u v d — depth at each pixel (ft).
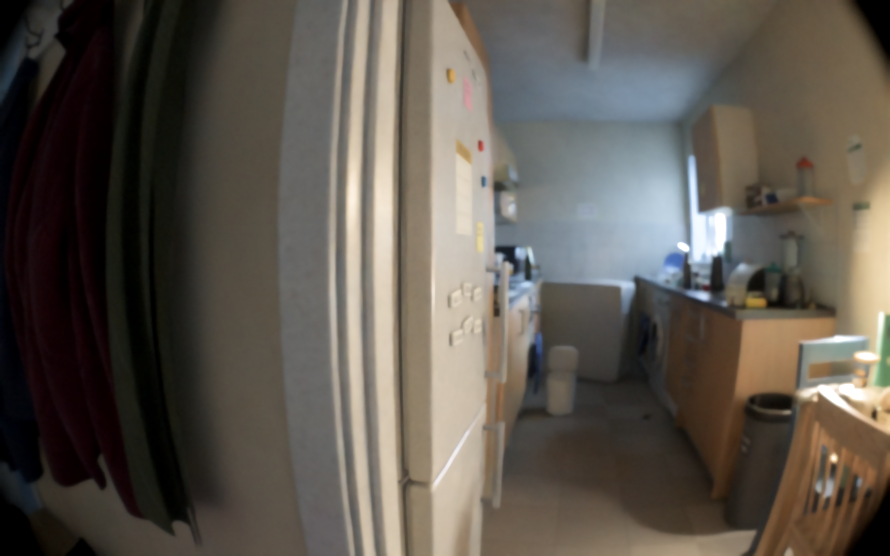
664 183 14.125
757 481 4.155
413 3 2.441
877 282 3.525
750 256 8.341
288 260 1.230
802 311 4.802
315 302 1.210
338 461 1.223
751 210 6.895
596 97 12.268
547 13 7.523
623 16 7.210
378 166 1.324
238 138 1.327
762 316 5.014
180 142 1.303
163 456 1.327
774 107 6.352
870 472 1.763
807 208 5.524
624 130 14.417
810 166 4.825
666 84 10.438
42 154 1.334
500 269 4.013
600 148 14.709
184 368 1.449
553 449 7.887
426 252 2.489
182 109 1.293
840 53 3.636
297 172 1.210
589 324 12.413
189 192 1.401
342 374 1.249
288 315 1.238
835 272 4.680
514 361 7.596
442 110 2.627
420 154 2.472
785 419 3.969
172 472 1.324
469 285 3.247
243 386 1.363
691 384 7.331
